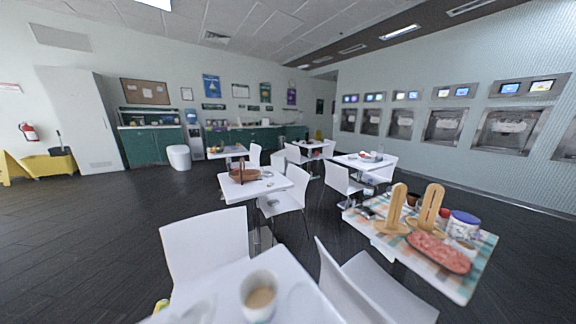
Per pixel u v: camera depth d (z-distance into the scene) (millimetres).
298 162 3016
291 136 6126
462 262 654
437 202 835
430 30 3072
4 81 2964
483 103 2779
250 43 3994
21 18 2911
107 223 2021
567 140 2253
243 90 5119
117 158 3591
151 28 3442
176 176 3417
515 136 2738
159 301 1157
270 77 5513
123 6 2753
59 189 2821
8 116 3061
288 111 6213
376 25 2916
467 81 2890
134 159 3710
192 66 4273
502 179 2738
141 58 3738
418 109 3521
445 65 3087
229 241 1016
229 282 606
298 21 2930
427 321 760
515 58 2480
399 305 824
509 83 2537
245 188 1325
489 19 2622
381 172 2494
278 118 6079
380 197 1234
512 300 1303
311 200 2610
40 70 2840
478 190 2976
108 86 3575
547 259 1688
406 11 2516
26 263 1531
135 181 3154
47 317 1153
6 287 1345
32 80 3091
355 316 681
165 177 3358
